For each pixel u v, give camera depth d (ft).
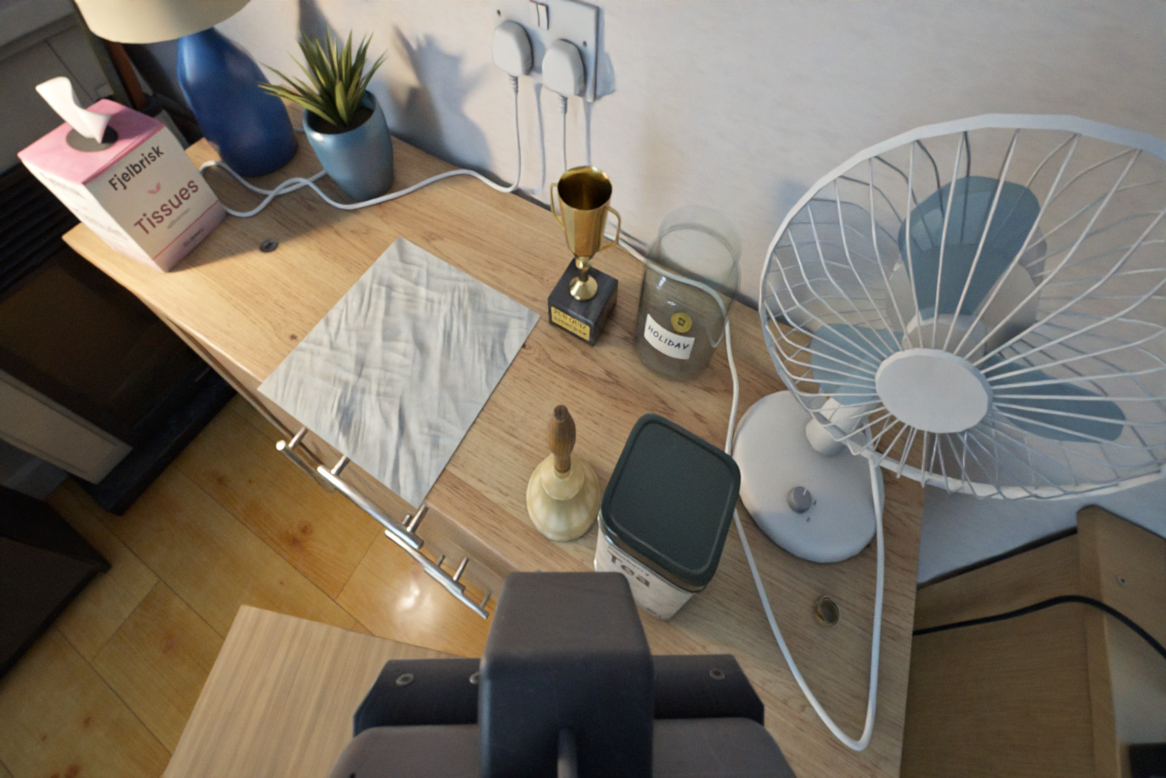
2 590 3.209
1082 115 1.127
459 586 2.359
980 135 1.254
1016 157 1.245
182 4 1.691
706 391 1.780
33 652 3.583
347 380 1.758
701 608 1.411
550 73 1.694
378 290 1.975
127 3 1.629
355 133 1.966
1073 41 1.056
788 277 1.867
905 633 1.392
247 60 2.083
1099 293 1.351
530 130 2.062
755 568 1.404
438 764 0.270
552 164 2.127
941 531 2.399
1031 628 1.922
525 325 1.905
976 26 1.121
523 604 0.303
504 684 0.243
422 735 0.291
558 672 0.246
